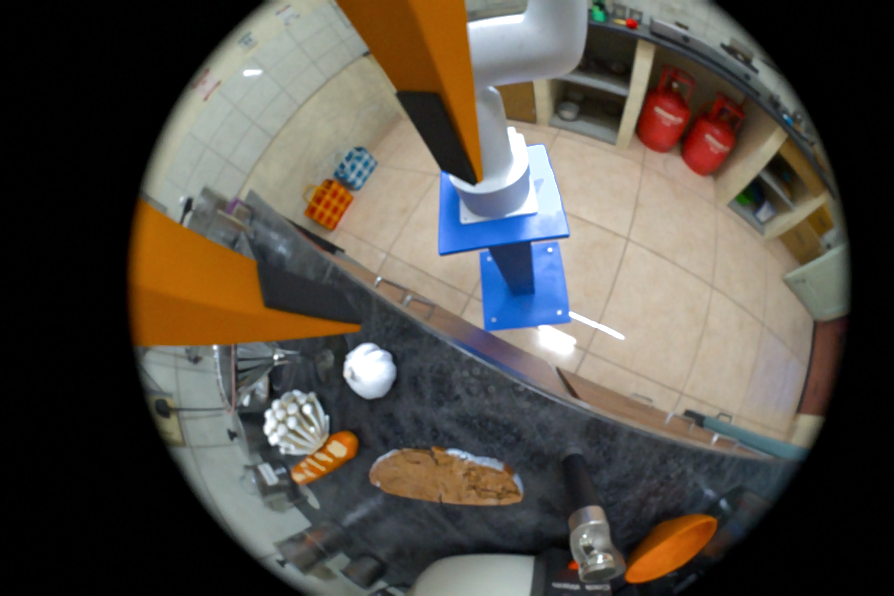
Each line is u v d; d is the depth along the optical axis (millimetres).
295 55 487
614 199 1068
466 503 148
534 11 83
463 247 362
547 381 388
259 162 787
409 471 167
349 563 97
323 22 420
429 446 186
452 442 184
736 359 680
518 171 290
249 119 531
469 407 190
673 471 122
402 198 1375
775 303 626
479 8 742
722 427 406
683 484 110
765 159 375
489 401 188
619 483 136
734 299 763
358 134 1416
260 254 361
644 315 901
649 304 906
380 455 192
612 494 134
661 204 999
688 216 943
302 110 861
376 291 256
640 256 969
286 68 512
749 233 790
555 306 996
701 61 266
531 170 374
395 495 175
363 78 1095
